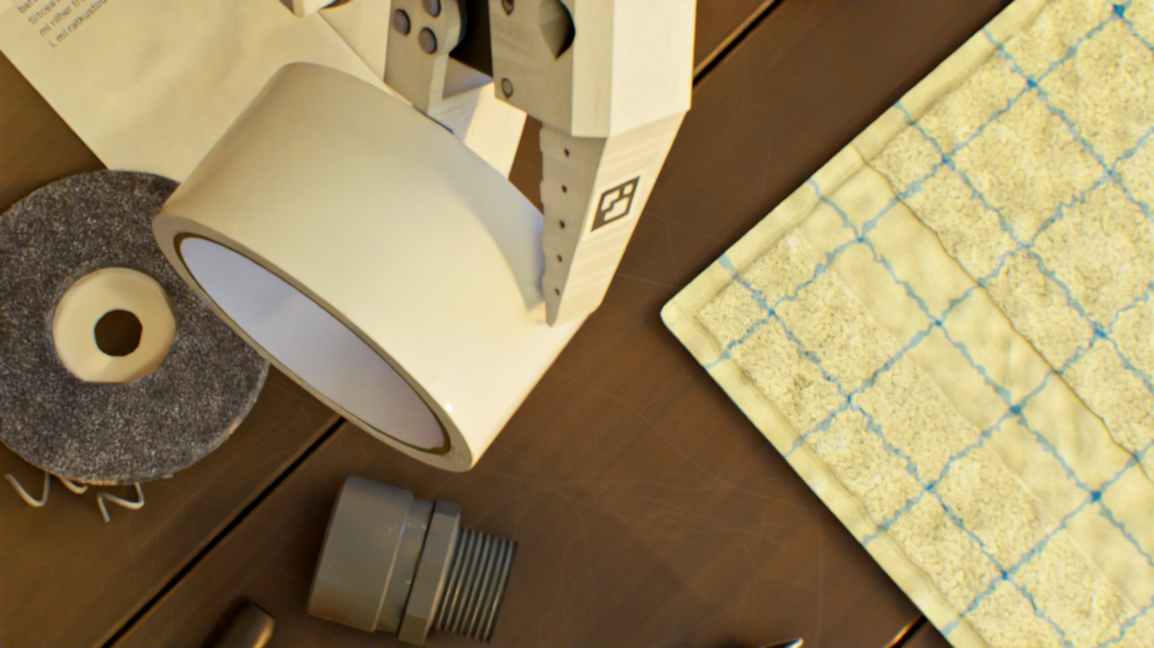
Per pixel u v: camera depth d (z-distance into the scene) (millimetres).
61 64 728
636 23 483
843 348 716
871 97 728
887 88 728
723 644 712
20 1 730
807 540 715
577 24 480
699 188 725
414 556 672
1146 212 720
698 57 729
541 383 720
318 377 612
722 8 730
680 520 716
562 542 715
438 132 533
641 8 482
